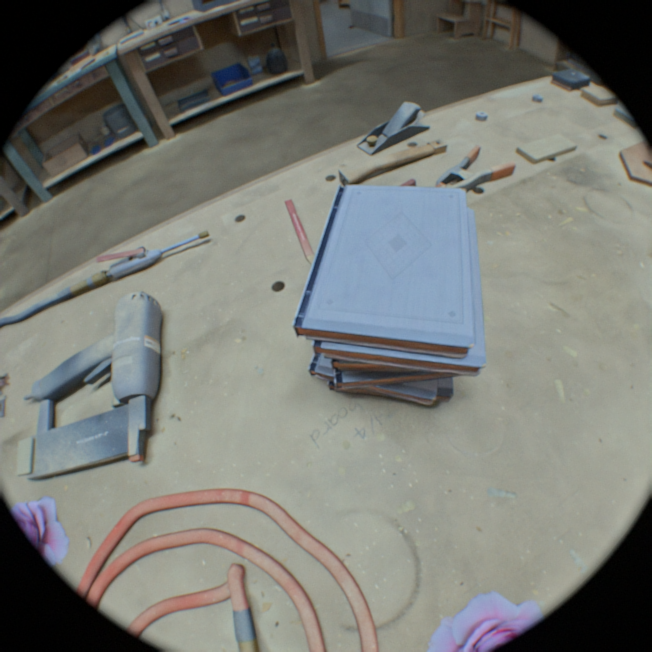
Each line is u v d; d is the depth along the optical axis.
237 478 0.344
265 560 0.286
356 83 2.816
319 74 3.073
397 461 0.331
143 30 2.362
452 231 0.295
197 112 2.698
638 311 0.372
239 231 0.563
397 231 0.304
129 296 0.432
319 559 0.282
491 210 0.503
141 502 0.330
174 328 0.469
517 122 0.638
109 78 2.535
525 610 0.233
